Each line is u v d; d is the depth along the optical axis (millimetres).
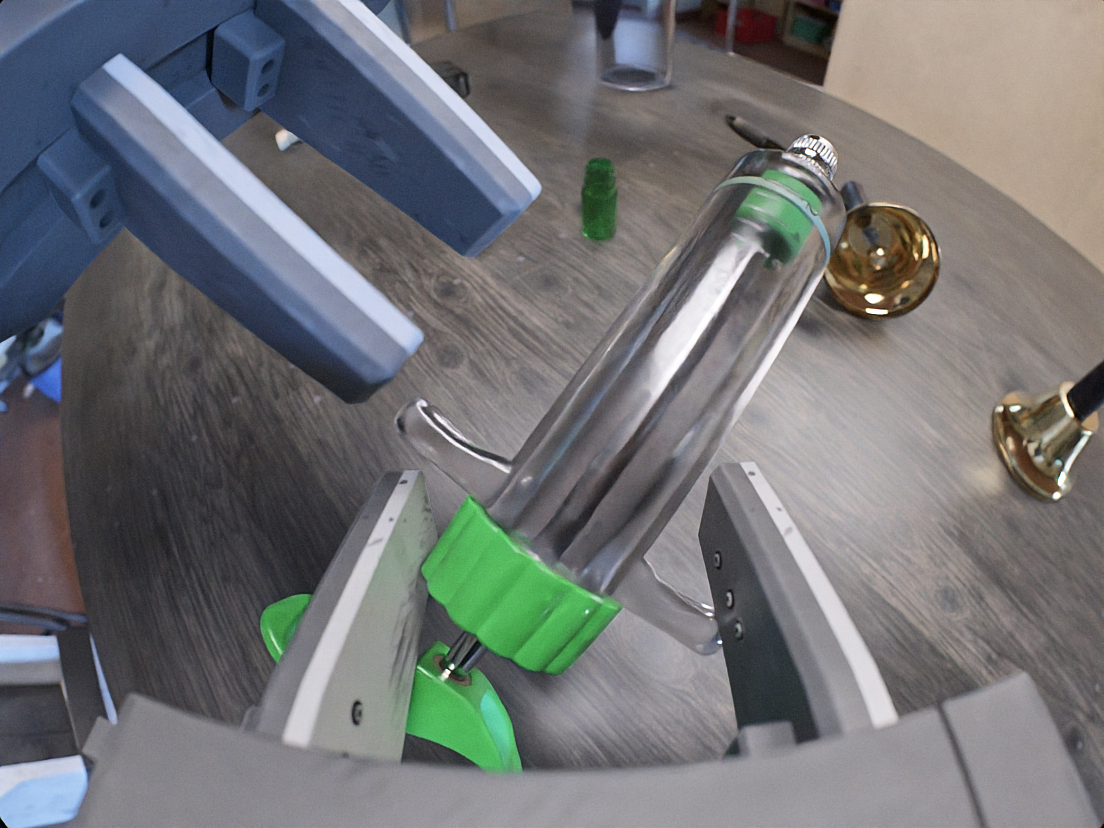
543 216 317
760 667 60
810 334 252
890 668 156
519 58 520
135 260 348
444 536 85
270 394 247
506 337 259
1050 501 181
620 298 271
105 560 193
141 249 358
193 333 281
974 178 371
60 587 853
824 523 194
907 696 148
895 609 169
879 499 198
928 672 152
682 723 156
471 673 92
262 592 188
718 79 468
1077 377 227
